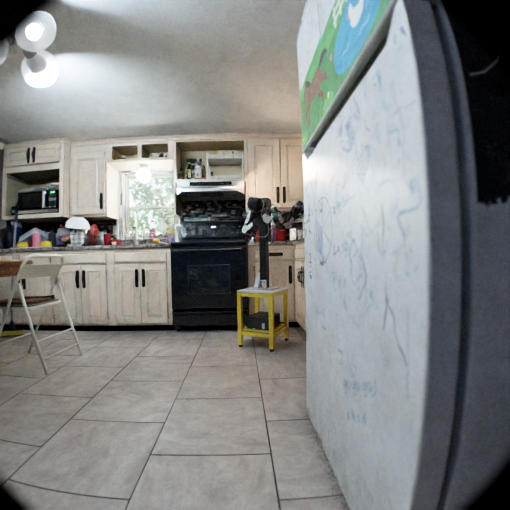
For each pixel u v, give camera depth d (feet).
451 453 1.444
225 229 11.205
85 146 10.317
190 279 9.308
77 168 10.267
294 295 9.646
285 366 6.312
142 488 2.786
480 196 1.348
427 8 1.323
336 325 2.773
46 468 2.933
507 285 1.365
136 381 5.607
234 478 2.975
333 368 2.876
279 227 11.587
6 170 9.832
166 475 3.008
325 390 3.159
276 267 9.547
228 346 7.854
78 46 5.339
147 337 8.905
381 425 1.821
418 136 1.378
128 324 9.555
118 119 8.835
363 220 2.110
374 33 1.722
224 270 9.323
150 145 10.569
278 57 6.183
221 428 3.982
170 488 2.808
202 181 10.427
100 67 6.159
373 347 1.977
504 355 1.374
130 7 4.499
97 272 9.447
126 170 11.407
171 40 5.501
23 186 10.902
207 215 11.521
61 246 9.720
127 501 2.586
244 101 8.140
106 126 9.253
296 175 10.442
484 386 1.375
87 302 9.444
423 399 1.382
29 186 11.277
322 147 3.079
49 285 9.399
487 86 1.337
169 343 8.239
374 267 1.952
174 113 8.698
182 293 9.313
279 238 10.413
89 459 3.199
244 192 10.417
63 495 2.550
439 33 1.405
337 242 2.697
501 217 1.356
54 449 3.319
